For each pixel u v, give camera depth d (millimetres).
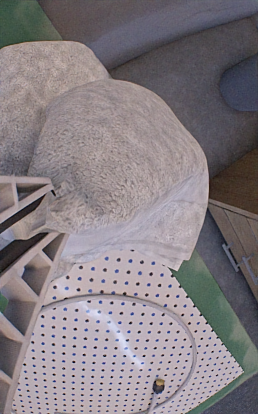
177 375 312
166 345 293
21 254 51
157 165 122
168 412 329
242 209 801
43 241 57
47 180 61
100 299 248
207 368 327
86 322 253
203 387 336
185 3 504
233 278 1324
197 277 284
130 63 905
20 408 250
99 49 572
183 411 339
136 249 232
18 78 144
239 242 998
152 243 239
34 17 161
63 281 235
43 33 170
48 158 82
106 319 259
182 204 236
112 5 347
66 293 239
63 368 256
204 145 1098
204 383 334
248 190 879
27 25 161
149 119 152
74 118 106
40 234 57
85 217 58
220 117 1089
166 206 221
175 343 296
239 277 1336
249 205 798
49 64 163
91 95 137
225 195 940
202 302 295
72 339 252
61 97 146
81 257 215
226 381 349
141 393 302
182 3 496
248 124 1142
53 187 62
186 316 291
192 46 961
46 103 172
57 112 119
